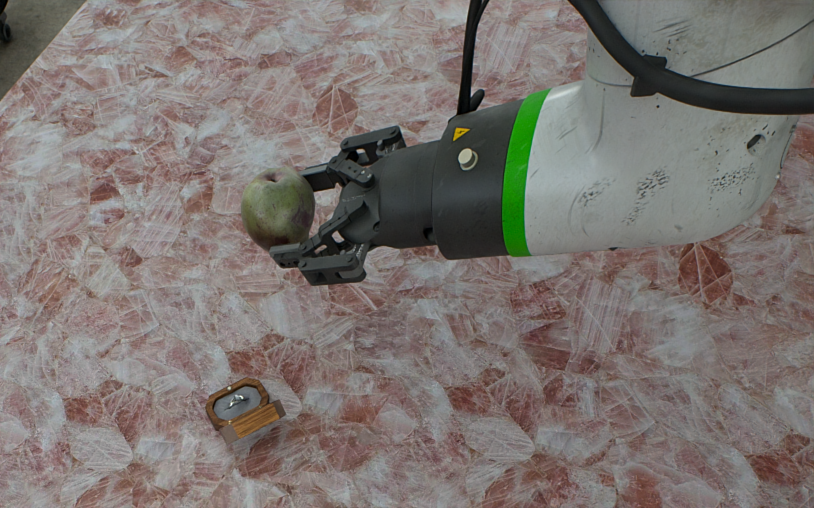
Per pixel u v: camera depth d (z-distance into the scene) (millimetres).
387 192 407
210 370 600
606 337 587
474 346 592
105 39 776
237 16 776
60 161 708
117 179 694
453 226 381
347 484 551
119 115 728
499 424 562
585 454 547
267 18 772
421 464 554
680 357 575
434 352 592
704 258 611
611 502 531
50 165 707
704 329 583
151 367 606
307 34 757
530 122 330
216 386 594
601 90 286
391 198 406
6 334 630
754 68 247
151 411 589
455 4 760
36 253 664
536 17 743
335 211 463
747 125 267
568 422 559
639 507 528
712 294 596
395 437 564
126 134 717
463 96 379
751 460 536
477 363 585
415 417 570
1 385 609
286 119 710
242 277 637
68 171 702
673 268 609
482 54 727
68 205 685
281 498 550
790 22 234
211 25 773
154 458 571
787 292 592
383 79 723
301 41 753
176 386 597
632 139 289
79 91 747
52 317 634
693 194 296
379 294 619
